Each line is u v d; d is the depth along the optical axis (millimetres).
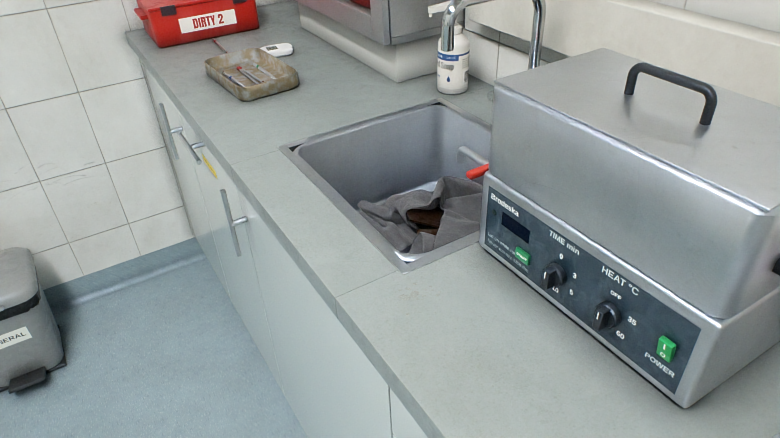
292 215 893
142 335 1927
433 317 701
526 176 658
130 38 1668
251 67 1422
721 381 585
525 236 696
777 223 443
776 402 584
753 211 440
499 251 758
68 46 1666
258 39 1613
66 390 1751
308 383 1206
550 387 610
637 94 608
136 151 1921
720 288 486
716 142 517
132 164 1936
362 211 1231
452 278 758
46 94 1697
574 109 584
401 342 670
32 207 1833
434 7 1133
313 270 783
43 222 1874
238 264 1484
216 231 1630
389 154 1204
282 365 1422
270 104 1243
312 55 1487
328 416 1142
